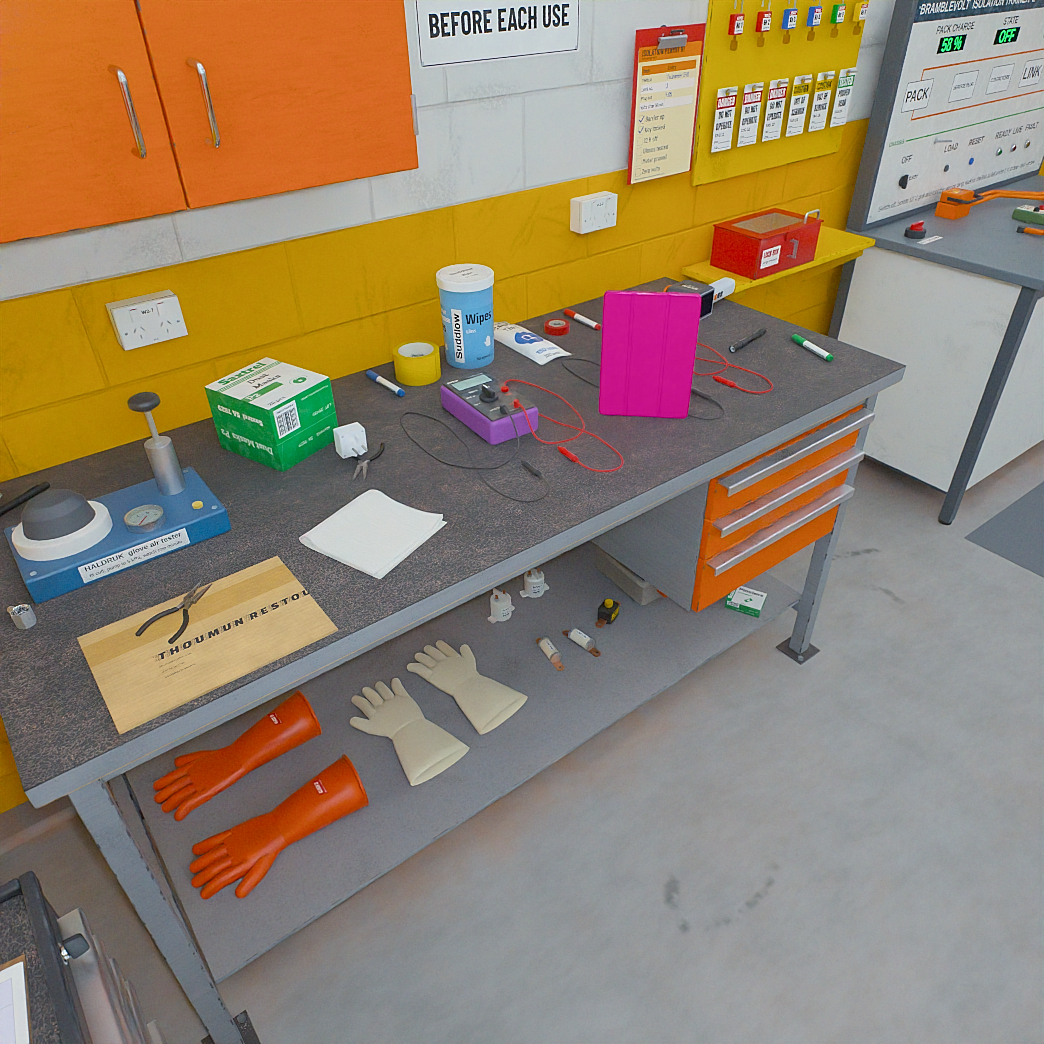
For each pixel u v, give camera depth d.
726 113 2.110
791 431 1.611
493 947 1.658
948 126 2.645
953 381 2.591
